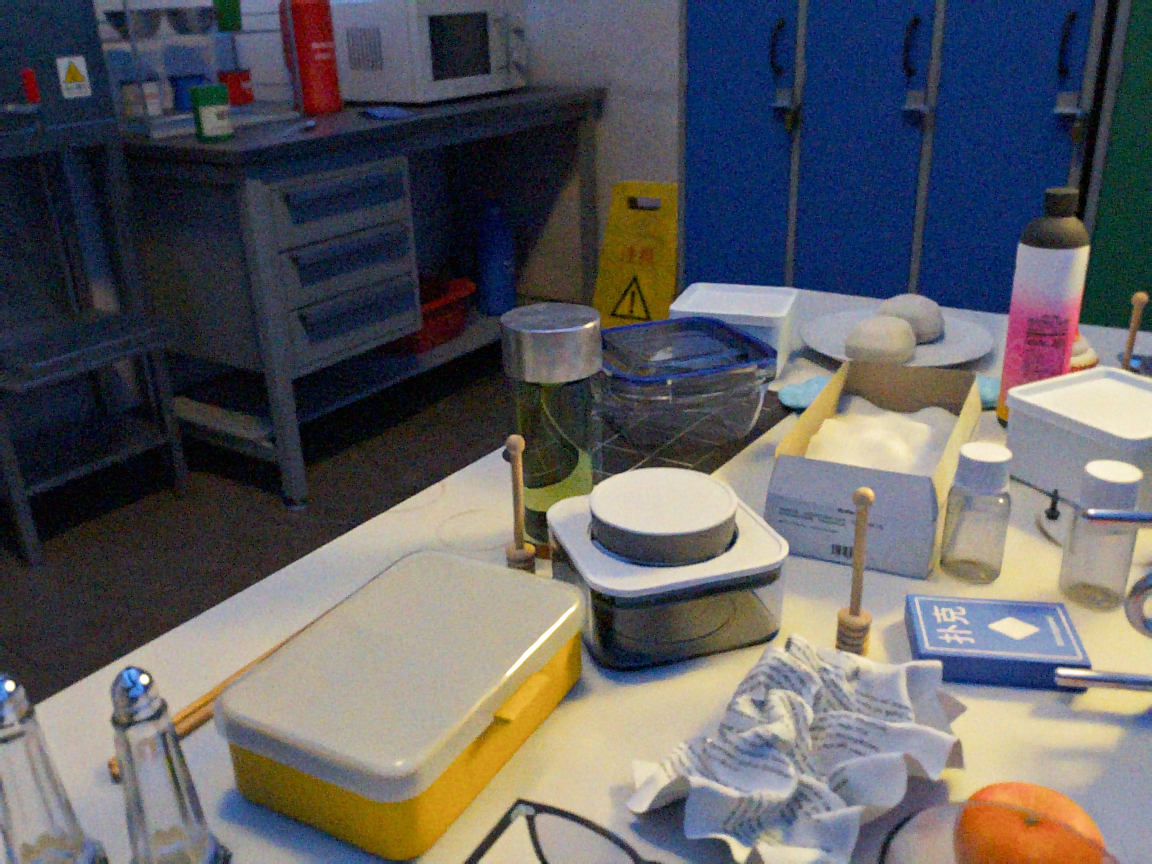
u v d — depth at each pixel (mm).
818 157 2384
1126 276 2104
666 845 504
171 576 2251
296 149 2256
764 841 502
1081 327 1201
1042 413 801
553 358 693
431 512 841
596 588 615
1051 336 891
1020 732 568
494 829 457
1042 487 821
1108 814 510
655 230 2952
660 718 592
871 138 2301
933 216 2282
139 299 2398
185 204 2420
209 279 2466
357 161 2446
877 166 2315
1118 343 1145
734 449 922
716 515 640
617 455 921
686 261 2678
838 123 2331
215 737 593
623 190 2990
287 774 513
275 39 2889
